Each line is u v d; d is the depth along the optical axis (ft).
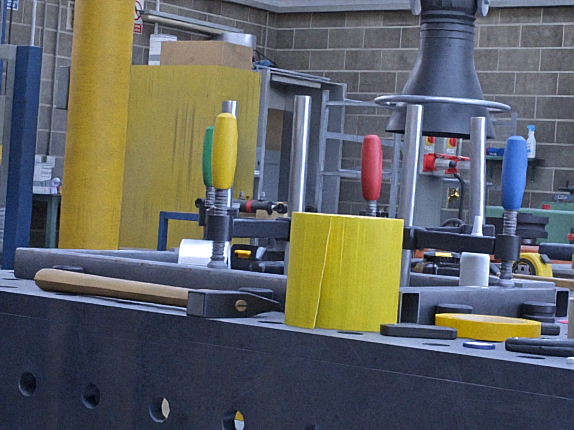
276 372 4.754
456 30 13.497
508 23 41.083
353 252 4.860
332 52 44.687
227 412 4.885
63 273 5.638
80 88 21.605
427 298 5.283
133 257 6.732
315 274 4.822
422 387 4.420
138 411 5.110
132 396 5.130
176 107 31.233
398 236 4.957
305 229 4.861
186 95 31.076
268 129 43.882
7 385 5.515
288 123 44.178
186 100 31.071
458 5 13.508
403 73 43.110
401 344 4.512
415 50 42.888
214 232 5.720
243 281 5.567
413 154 6.183
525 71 40.702
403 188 6.196
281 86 44.061
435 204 23.643
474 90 13.489
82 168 21.559
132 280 5.912
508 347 4.533
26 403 5.449
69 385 5.318
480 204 6.718
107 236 21.677
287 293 4.951
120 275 5.953
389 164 43.278
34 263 6.258
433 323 5.333
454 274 7.570
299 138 6.120
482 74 41.509
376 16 43.763
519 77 40.793
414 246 6.154
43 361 5.404
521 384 4.220
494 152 40.500
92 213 21.555
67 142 21.770
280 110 44.299
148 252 6.830
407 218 6.187
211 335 4.925
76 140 21.610
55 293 5.609
